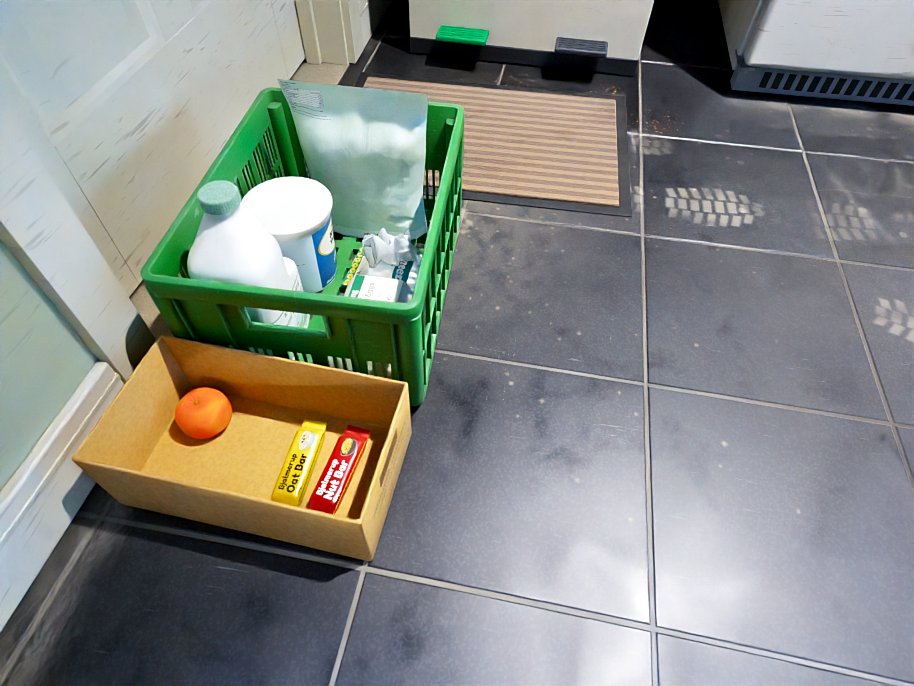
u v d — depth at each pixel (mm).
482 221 974
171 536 636
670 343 816
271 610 590
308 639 574
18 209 515
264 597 598
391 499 665
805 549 639
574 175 1048
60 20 664
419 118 776
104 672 556
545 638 578
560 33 1242
